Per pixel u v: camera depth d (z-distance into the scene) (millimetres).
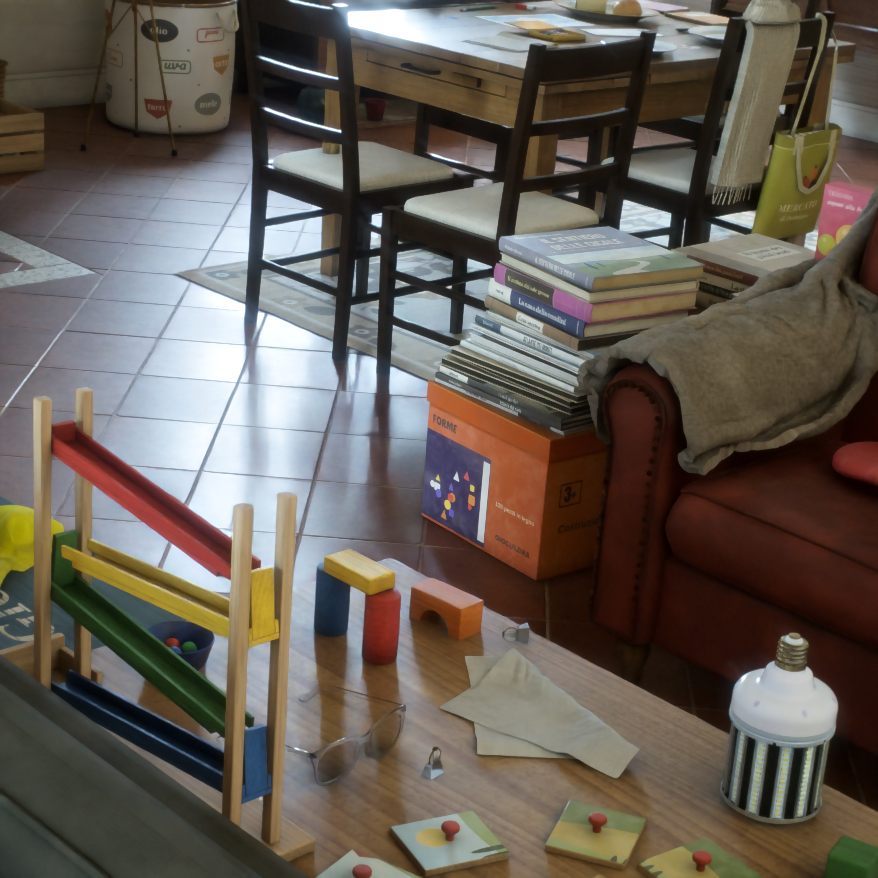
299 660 2134
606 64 4425
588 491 3774
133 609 2493
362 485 4175
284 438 4404
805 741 1842
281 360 4929
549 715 2045
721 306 3298
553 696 2068
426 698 2073
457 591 2239
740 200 5155
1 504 2781
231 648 1658
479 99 5074
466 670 2141
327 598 2177
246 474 4182
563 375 3701
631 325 3720
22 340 4929
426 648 2184
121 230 6009
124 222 6102
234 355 4937
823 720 1843
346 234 4848
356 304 4948
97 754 1490
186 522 1749
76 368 4756
